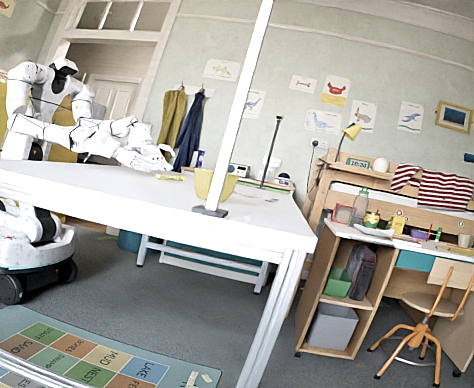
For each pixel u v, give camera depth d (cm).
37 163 104.4
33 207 154.6
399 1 257.3
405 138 280.2
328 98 288.2
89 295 178.5
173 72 307.1
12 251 136.2
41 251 149.1
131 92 504.5
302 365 145.8
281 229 67.2
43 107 152.9
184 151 295.4
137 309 175.8
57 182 70.3
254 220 72.7
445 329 170.9
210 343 154.6
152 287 212.6
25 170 79.4
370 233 148.2
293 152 295.3
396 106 279.7
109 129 154.2
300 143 294.0
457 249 157.2
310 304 154.6
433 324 194.4
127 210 67.7
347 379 136.1
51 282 168.9
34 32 306.8
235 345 156.9
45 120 158.4
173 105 295.4
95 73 509.3
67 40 331.6
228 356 144.9
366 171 178.3
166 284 223.3
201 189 92.0
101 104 470.7
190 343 150.9
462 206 181.4
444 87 271.4
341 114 287.2
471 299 156.6
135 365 122.0
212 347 150.9
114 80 503.5
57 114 245.7
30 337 120.5
